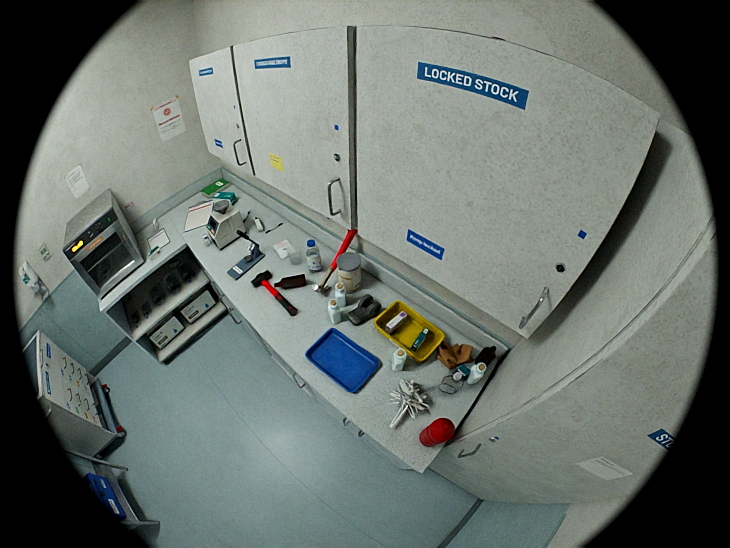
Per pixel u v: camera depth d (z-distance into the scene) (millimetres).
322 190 813
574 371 329
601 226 333
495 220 487
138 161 1402
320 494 1336
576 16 260
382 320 1195
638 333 202
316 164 757
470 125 407
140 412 1525
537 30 354
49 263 1004
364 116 544
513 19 371
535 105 308
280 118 734
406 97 451
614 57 264
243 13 824
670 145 192
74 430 834
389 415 931
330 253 1481
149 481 1146
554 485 519
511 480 700
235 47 644
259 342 1800
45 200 832
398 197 628
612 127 236
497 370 1022
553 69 250
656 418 198
